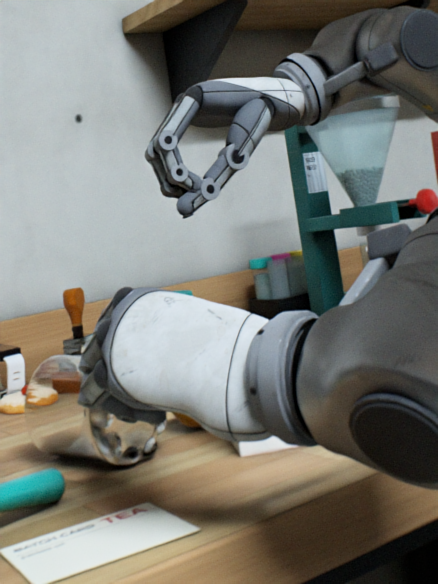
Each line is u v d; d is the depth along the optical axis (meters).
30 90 1.207
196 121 0.787
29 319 1.133
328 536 0.526
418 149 1.586
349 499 0.538
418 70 0.727
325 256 1.139
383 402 0.383
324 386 0.410
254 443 0.642
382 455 0.398
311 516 0.522
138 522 0.533
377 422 0.388
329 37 0.807
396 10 0.751
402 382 0.377
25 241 1.170
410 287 0.414
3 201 1.163
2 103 1.183
